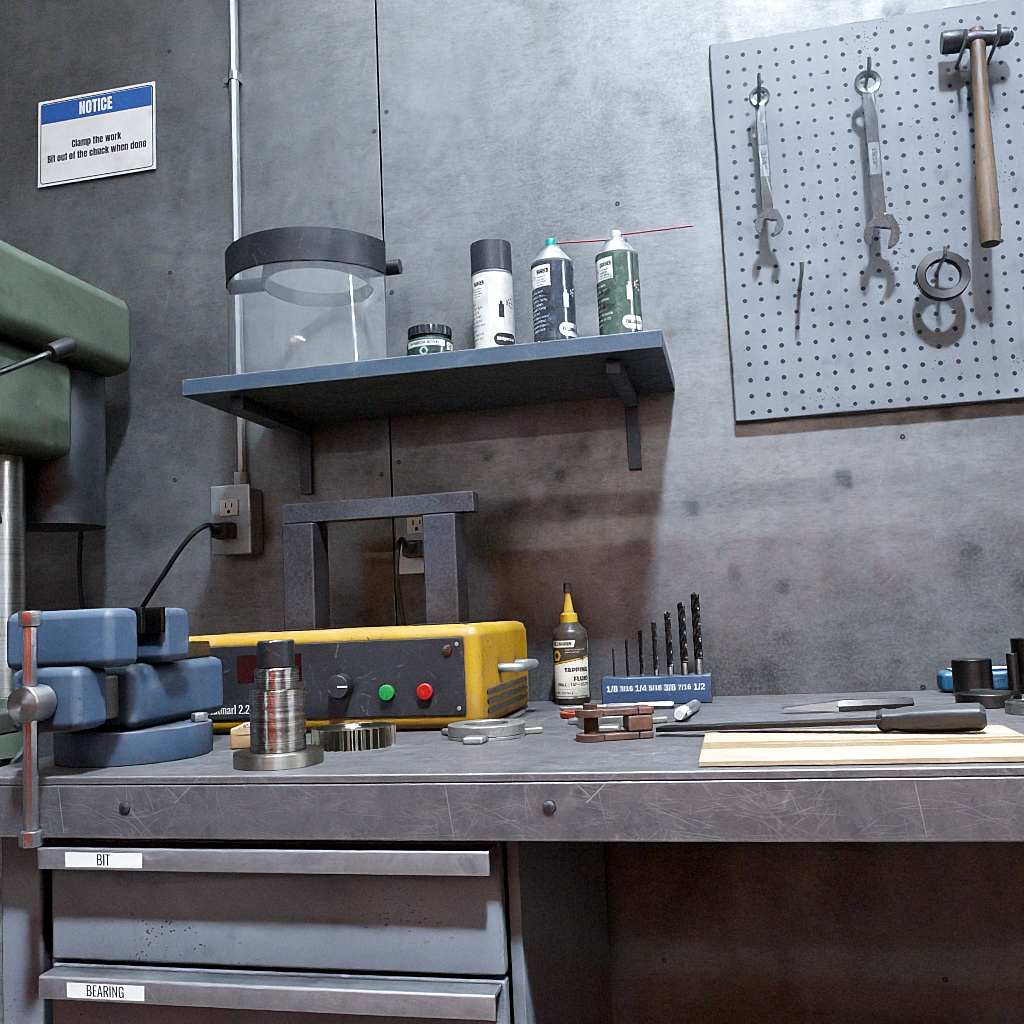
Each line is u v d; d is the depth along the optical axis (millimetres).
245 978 950
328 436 1718
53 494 1620
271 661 1004
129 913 992
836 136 1551
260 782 941
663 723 1212
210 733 1138
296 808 931
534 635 1610
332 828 922
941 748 878
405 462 1683
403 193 1725
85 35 1898
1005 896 1427
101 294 1663
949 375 1486
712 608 1552
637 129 1642
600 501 1605
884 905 1462
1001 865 1432
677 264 1609
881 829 818
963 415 1494
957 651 1469
